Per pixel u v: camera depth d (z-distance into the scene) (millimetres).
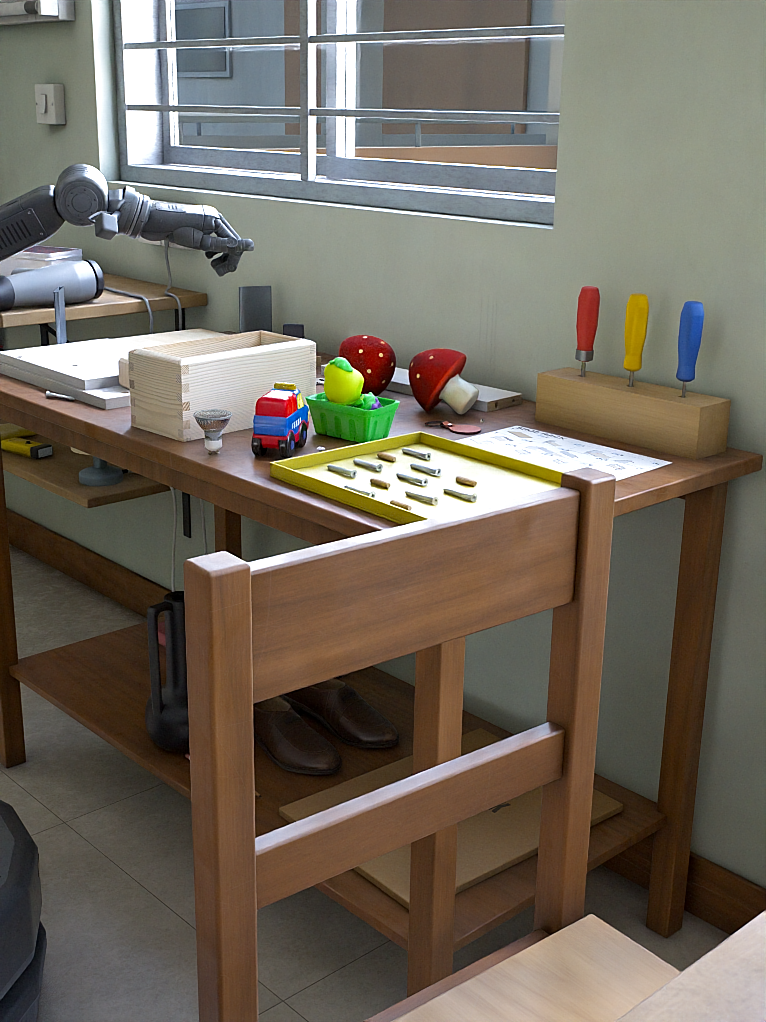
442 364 1825
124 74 2737
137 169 2770
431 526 960
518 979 1103
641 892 1991
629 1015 623
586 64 1788
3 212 1658
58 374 1957
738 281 1678
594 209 1827
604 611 1102
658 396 1682
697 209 1702
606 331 1854
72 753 2383
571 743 1122
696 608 1721
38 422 1983
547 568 1053
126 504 2992
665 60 1694
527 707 2129
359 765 1957
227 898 911
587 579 1076
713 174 1674
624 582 1921
